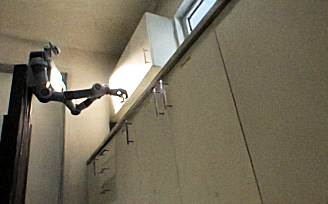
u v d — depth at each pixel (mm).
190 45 1173
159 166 1343
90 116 3154
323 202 600
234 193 854
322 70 629
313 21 661
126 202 1716
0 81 2997
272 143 739
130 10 3097
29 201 2615
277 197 709
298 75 685
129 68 2717
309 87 655
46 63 1807
